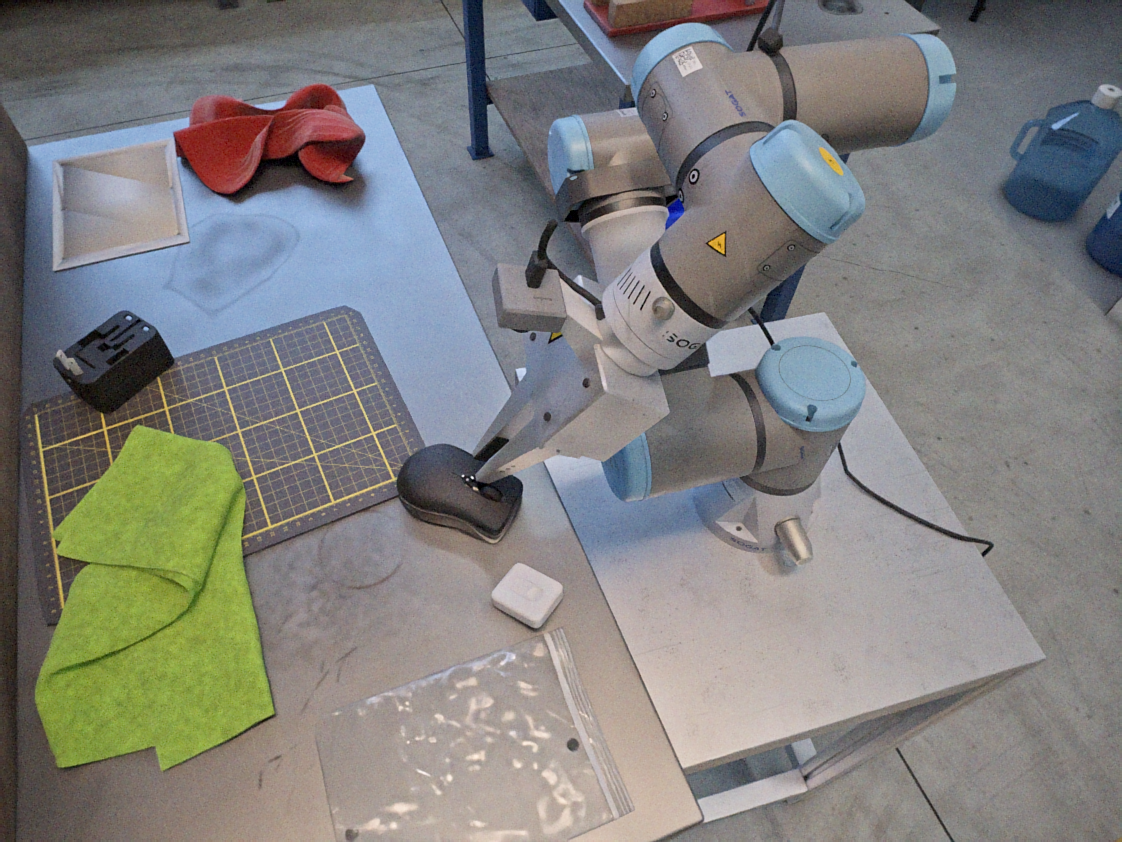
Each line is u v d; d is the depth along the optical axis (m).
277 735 0.495
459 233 2.131
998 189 2.343
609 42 1.216
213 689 0.505
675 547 0.755
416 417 0.647
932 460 1.737
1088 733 1.391
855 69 0.421
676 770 0.491
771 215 0.364
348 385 0.661
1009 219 2.259
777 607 0.722
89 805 0.466
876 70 0.423
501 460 0.531
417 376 0.673
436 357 0.687
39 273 0.732
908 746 1.368
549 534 0.587
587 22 1.251
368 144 0.869
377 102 0.919
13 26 2.709
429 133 2.403
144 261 0.746
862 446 0.835
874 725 0.956
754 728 0.656
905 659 0.696
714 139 0.391
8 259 0.703
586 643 0.538
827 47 0.427
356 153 0.838
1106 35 2.961
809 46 0.429
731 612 0.717
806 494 0.710
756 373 0.639
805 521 0.734
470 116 2.254
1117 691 1.438
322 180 0.829
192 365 0.668
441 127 2.424
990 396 1.855
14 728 0.487
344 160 0.835
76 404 0.639
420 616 0.545
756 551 0.751
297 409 0.644
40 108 2.418
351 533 0.582
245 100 2.482
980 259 2.149
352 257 0.759
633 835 0.468
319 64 2.618
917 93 0.431
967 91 2.671
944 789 1.327
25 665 0.514
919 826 1.291
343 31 2.753
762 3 1.288
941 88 0.434
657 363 0.436
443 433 0.639
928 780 1.335
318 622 0.540
